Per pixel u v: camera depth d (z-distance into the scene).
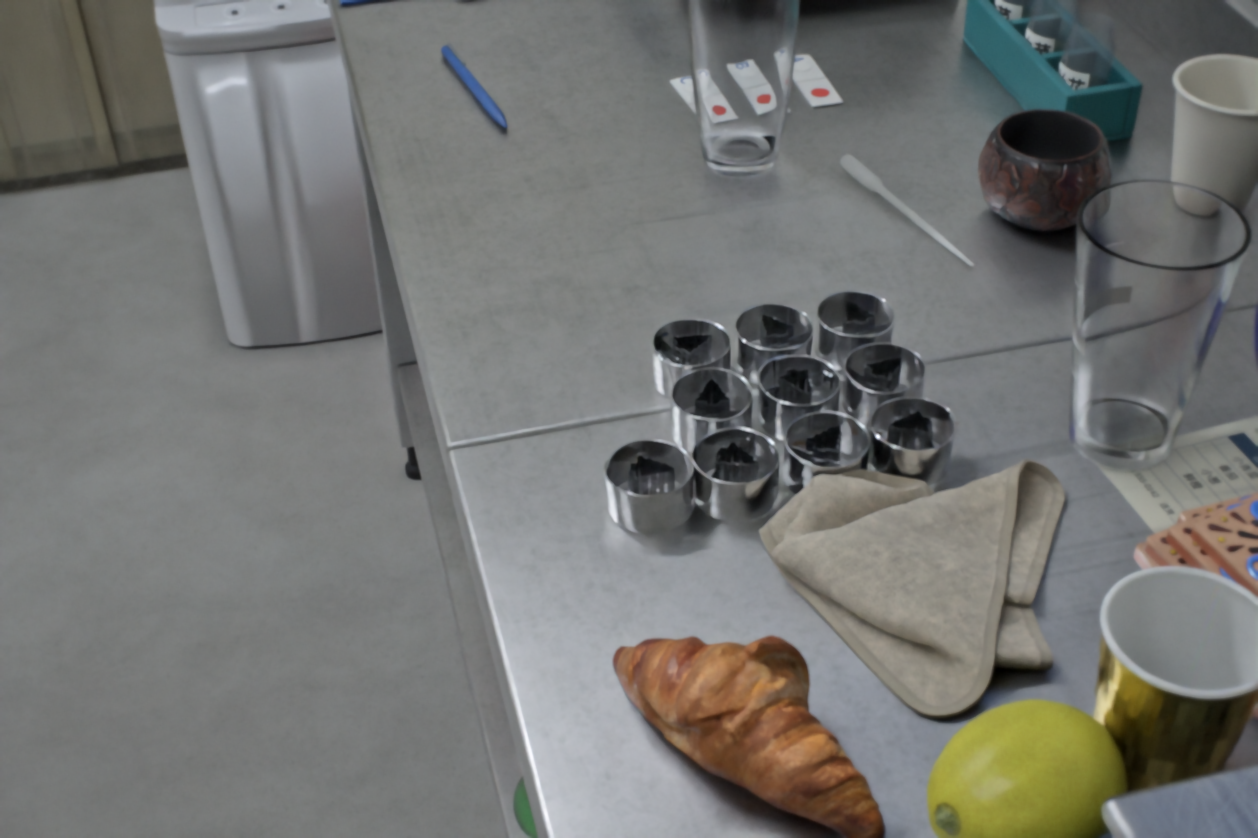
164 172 2.859
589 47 1.358
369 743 1.886
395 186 1.199
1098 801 0.700
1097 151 1.099
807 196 1.176
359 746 1.883
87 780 1.855
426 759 1.866
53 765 1.872
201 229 2.718
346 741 1.889
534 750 0.800
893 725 0.807
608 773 0.789
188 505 2.202
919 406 0.958
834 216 1.155
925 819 0.764
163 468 2.261
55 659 1.996
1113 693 0.730
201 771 1.861
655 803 0.774
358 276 2.413
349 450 2.281
